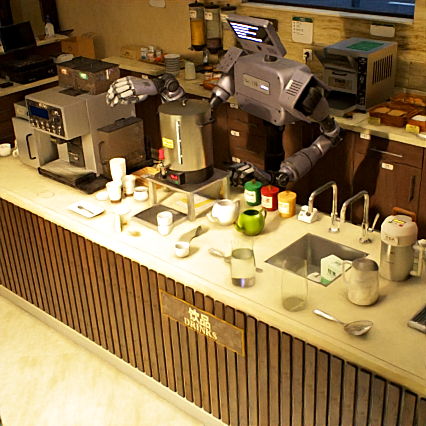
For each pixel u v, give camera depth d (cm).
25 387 371.5
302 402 278.1
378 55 470.0
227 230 334.0
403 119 448.5
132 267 326.6
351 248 312.8
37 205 369.4
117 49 712.7
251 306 275.6
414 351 245.2
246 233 326.5
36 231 380.3
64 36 690.1
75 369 383.3
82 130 375.8
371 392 250.2
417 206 452.2
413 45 487.3
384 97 493.3
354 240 319.5
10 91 601.5
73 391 366.9
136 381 371.9
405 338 252.1
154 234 333.7
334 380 259.3
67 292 382.7
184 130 330.1
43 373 381.4
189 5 581.7
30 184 395.4
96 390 366.8
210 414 330.7
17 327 421.8
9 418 350.6
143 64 641.6
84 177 386.9
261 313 273.0
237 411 311.9
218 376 313.9
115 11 692.5
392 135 442.7
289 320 265.3
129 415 348.7
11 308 440.9
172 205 361.9
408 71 497.4
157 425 341.5
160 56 655.3
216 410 323.1
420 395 234.6
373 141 456.7
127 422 344.3
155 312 327.5
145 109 649.5
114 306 353.5
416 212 454.4
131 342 354.1
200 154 338.0
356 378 252.1
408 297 275.7
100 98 379.0
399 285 283.8
